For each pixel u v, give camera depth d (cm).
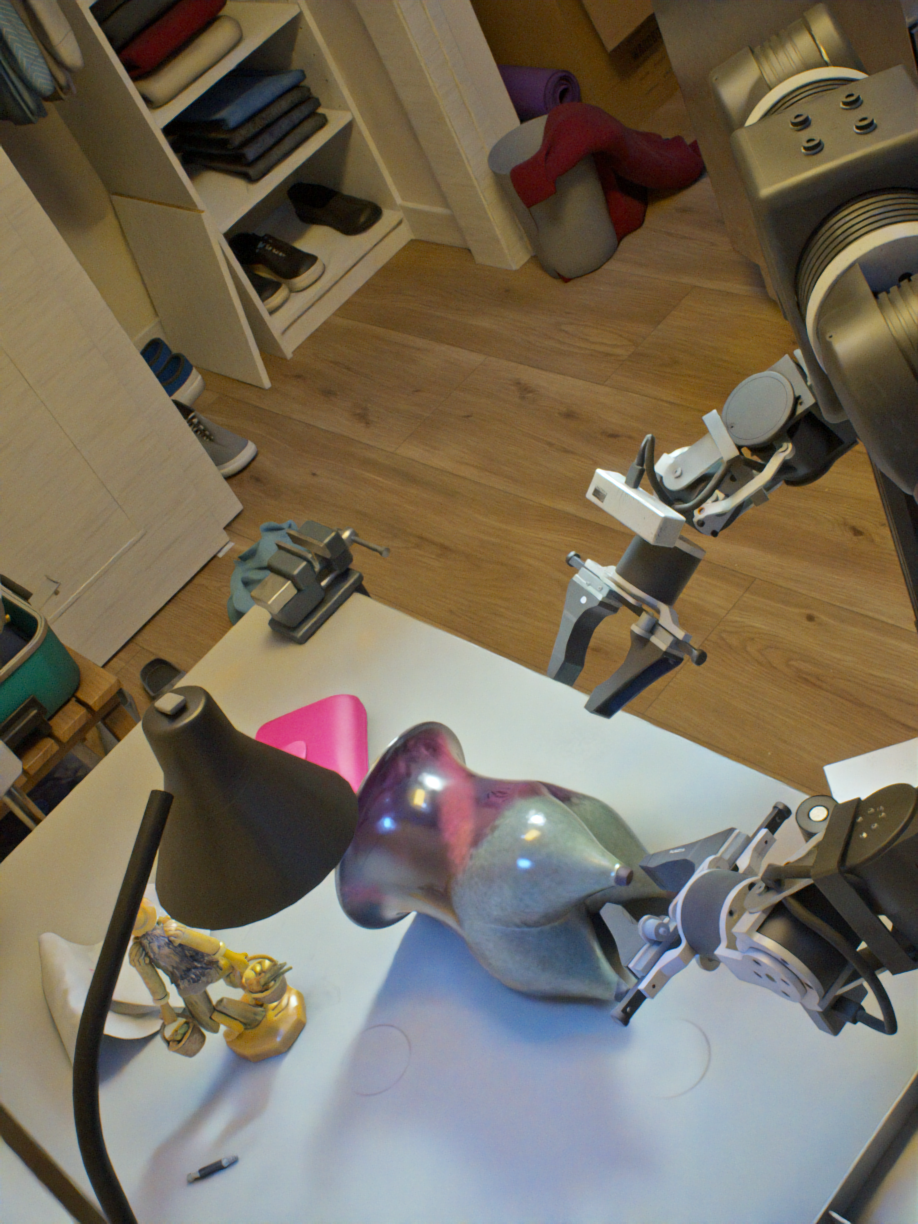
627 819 133.8
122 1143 131.3
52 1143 134.1
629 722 141.1
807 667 235.3
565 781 139.4
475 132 322.9
